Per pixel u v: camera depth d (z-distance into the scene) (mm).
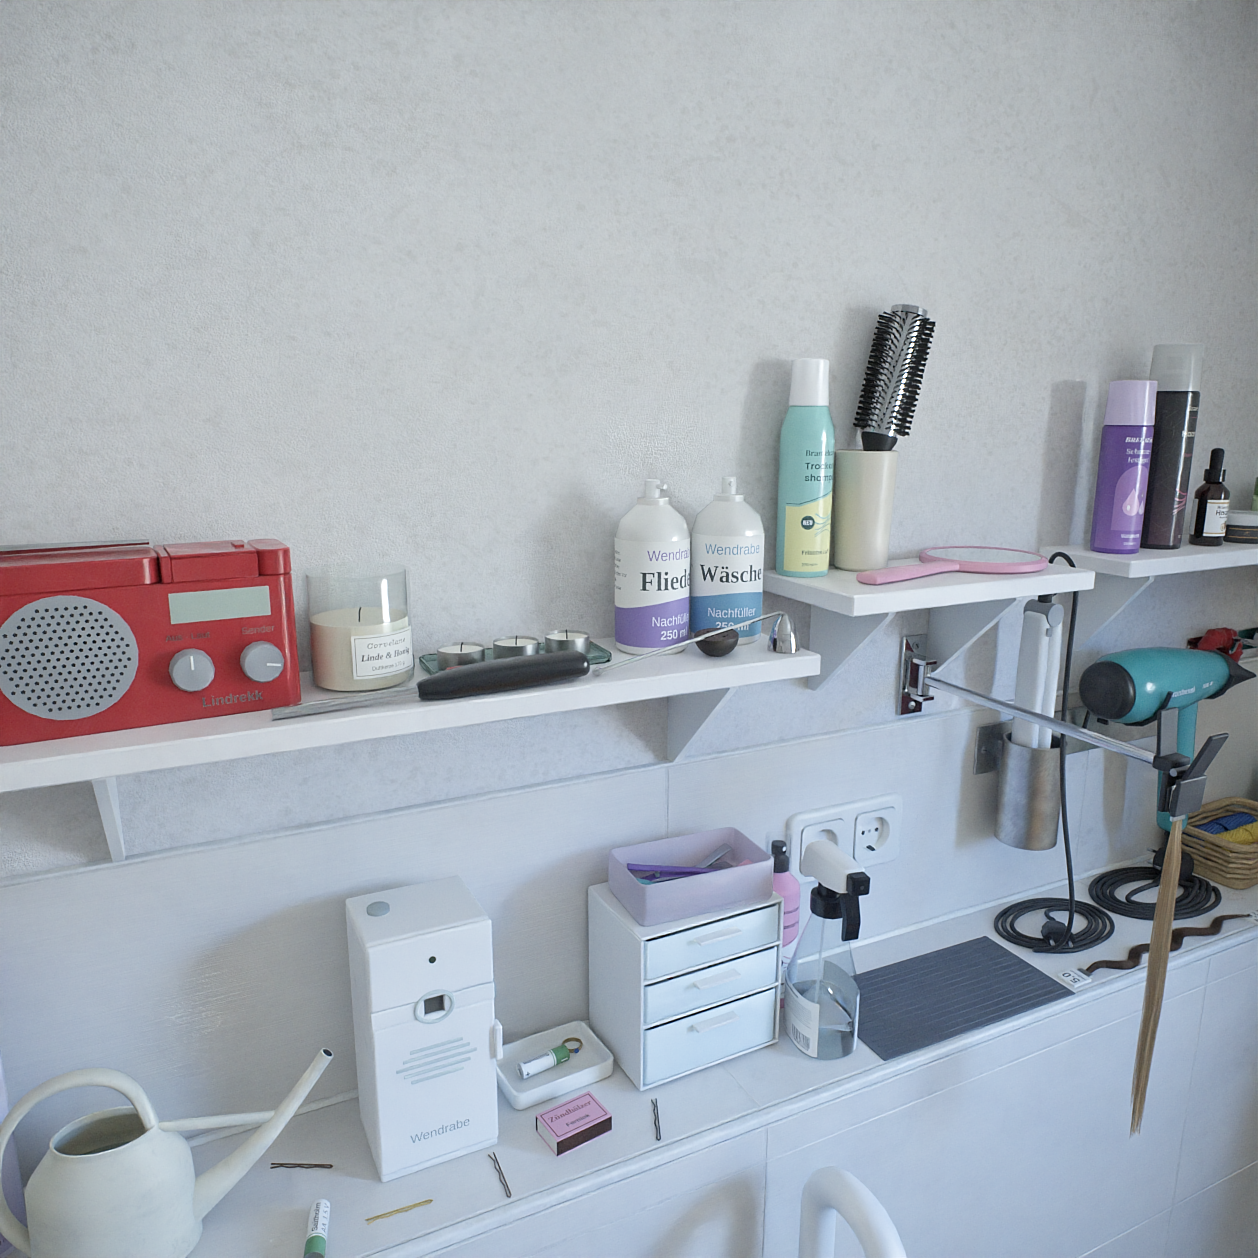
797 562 915
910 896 1130
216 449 717
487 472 812
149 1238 671
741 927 878
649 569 808
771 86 856
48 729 614
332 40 697
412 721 683
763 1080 881
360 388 754
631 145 811
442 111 740
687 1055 878
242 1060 811
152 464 701
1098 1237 1115
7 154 628
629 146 810
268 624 667
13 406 657
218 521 728
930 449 1021
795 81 866
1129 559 1033
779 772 1005
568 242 804
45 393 663
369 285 742
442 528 805
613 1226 785
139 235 669
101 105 645
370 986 721
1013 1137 1003
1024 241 1020
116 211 660
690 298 863
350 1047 852
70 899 726
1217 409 1214
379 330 751
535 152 777
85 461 682
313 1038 835
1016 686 1090
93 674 619
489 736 862
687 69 819
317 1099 848
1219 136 1118
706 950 864
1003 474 1074
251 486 733
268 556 660
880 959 1075
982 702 975
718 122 841
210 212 685
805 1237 819
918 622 1062
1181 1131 1150
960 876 1161
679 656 827
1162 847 1254
